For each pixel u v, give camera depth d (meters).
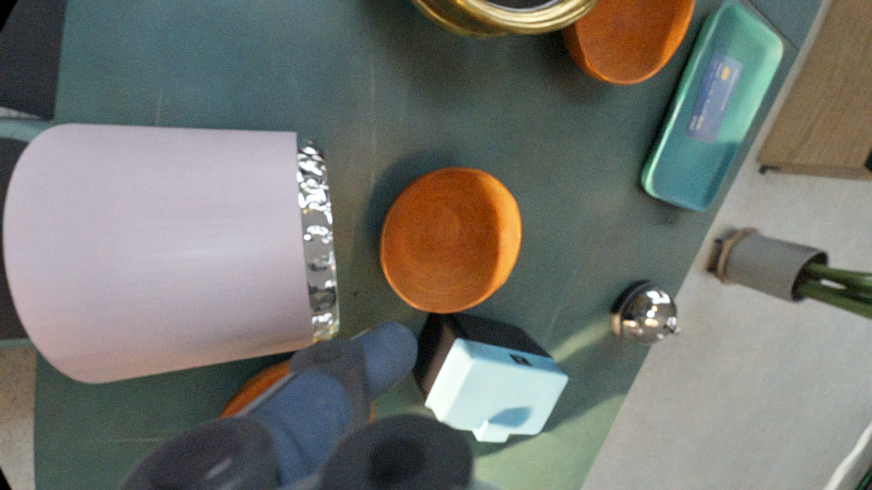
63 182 0.081
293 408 0.067
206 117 0.234
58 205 0.079
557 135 0.336
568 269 0.397
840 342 3.060
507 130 0.316
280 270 0.095
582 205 0.375
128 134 0.095
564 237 0.380
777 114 1.802
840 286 2.706
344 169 0.276
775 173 1.956
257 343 0.105
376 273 0.314
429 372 0.312
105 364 0.091
